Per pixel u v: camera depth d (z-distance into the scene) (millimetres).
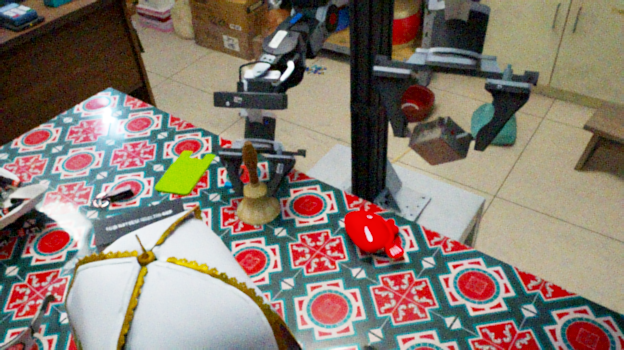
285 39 971
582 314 775
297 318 801
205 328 525
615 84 2237
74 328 618
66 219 1000
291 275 864
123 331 512
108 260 568
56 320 826
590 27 2167
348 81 2706
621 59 2168
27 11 1612
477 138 562
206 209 997
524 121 2350
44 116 1788
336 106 2537
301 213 972
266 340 570
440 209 1303
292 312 809
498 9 2347
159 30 3311
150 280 535
